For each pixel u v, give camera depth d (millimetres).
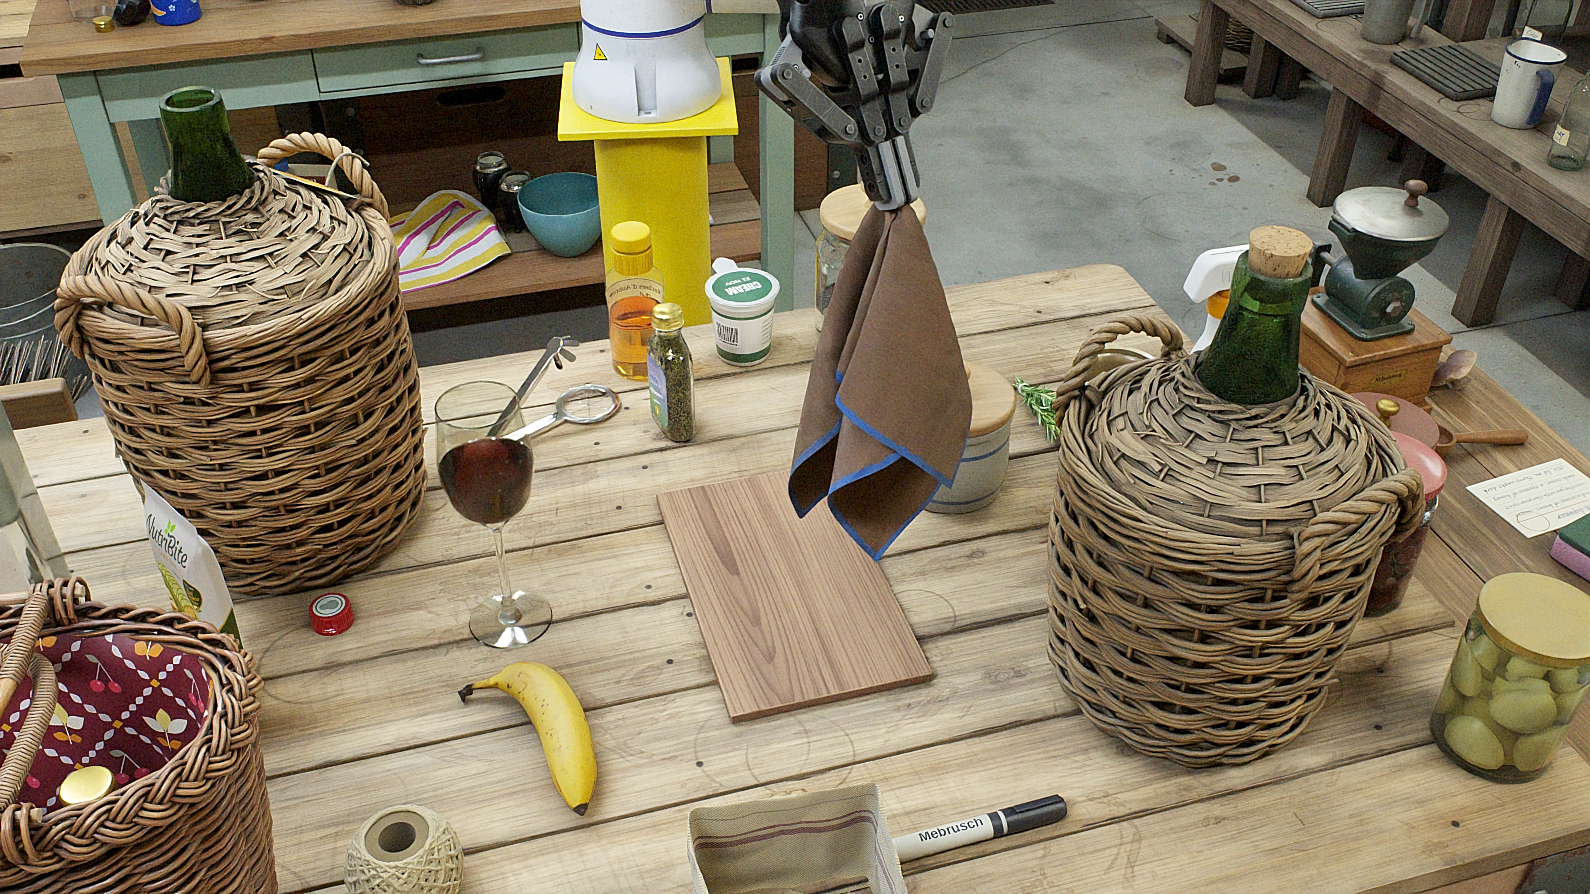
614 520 1258
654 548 1229
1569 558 1330
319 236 1074
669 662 1122
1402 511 937
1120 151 3796
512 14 2393
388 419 1132
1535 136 2956
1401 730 1071
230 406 1044
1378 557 971
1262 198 3589
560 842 986
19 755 717
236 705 760
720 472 1313
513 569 1207
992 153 3783
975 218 3498
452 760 1043
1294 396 929
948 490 1243
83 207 3145
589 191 2931
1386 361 1469
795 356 1465
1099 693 1030
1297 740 1063
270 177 1068
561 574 1202
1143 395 973
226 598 1011
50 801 861
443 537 1239
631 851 981
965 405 901
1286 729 1016
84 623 812
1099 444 968
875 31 786
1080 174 3689
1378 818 1006
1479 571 1333
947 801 1016
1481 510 1404
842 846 946
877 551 962
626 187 1946
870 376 841
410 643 1137
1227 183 3653
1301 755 1051
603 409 1390
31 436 1350
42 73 2236
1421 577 1327
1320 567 906
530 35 2465
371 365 1098
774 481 1286
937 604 1176
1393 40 3340
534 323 3110
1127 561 947
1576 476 1445
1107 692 1023
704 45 1887
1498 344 3065
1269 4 3568
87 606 817
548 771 1035
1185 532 904
